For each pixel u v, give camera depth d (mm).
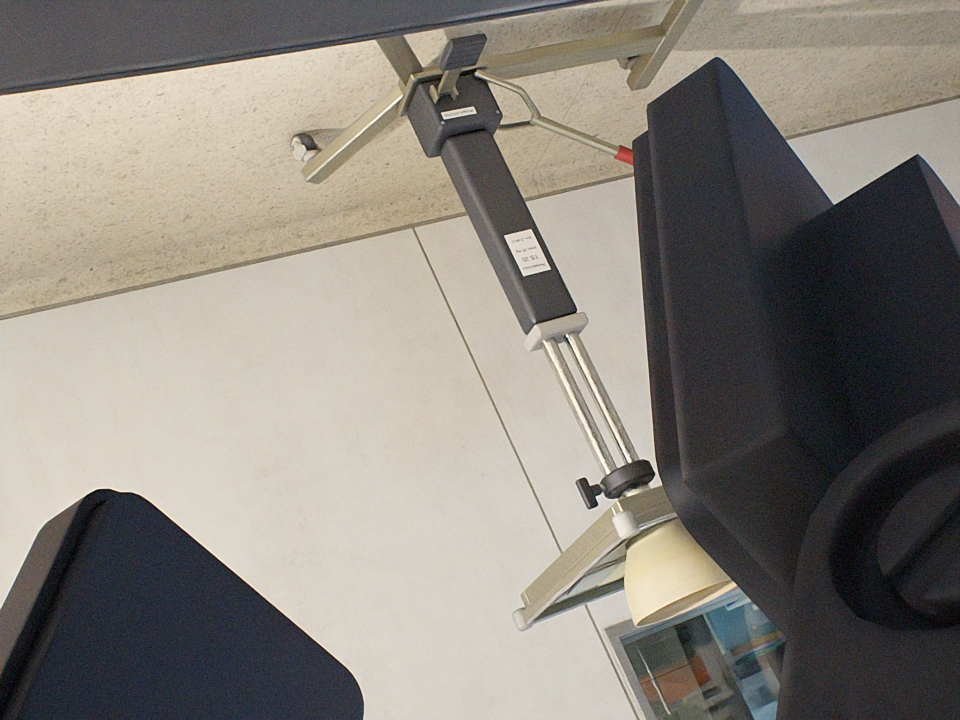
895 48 3196
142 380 2508
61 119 2131
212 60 636
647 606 1851
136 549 107
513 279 2146
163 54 611
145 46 601
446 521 2560
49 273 2520
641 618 1862
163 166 2358
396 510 2540
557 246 2921
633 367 2839
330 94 2370
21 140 2138
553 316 2133
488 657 2466
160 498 2420
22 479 2366
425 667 2424
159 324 2568
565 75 2654
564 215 2963
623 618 2579
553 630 2526
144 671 101
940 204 76
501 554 2563
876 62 3221
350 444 2572
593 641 2540
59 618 98
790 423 56
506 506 2610
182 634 107
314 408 2584
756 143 82
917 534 51
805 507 58
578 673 2504
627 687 2520
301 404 2579
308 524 2478
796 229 79
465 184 2206
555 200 2974
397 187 2774
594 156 3029
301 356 2624
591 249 2944
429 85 2240
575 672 2503
